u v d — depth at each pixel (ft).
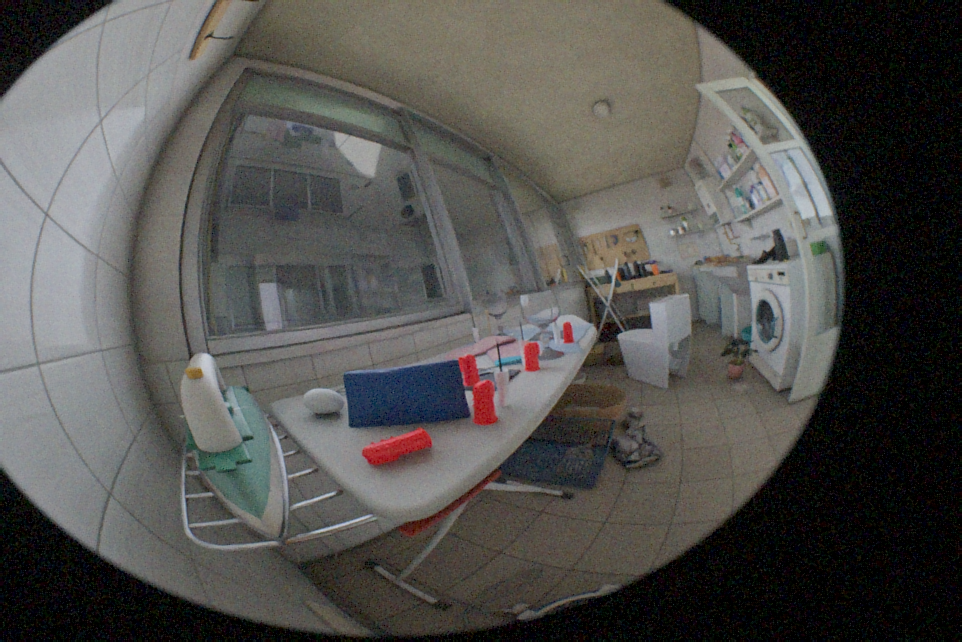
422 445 0.544
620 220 7.725
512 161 6.165
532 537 0.806
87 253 0.502
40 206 0.183
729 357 2.021
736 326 2.433
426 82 2.970
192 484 0.669
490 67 2.441
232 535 0.461
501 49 1.909
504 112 3.841
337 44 1.839
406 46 2.006
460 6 0.983
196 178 1.473
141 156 0.823
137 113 0.501
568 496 1.298
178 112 1.110
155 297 1.134
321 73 2.487
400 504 0.317
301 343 1.778
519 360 1.296
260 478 0.346
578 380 3.786
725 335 2.850
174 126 1.206
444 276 3.218
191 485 0.646
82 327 0.435
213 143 1.570
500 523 1.217
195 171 1.469
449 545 0.986
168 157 1.238
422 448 0.550
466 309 2.852
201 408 0.393
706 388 1.810
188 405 0.387
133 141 0.629
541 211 6.557
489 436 0.578
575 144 4.874
